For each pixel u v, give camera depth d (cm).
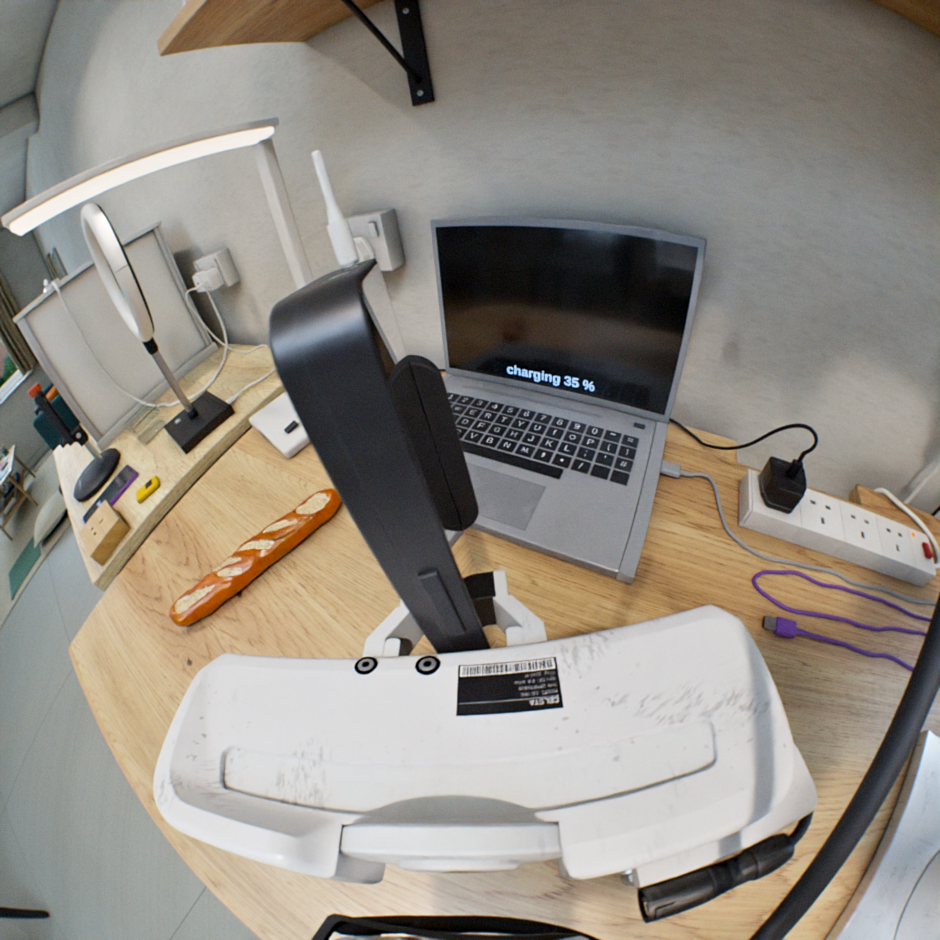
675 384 38.4
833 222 19.5
